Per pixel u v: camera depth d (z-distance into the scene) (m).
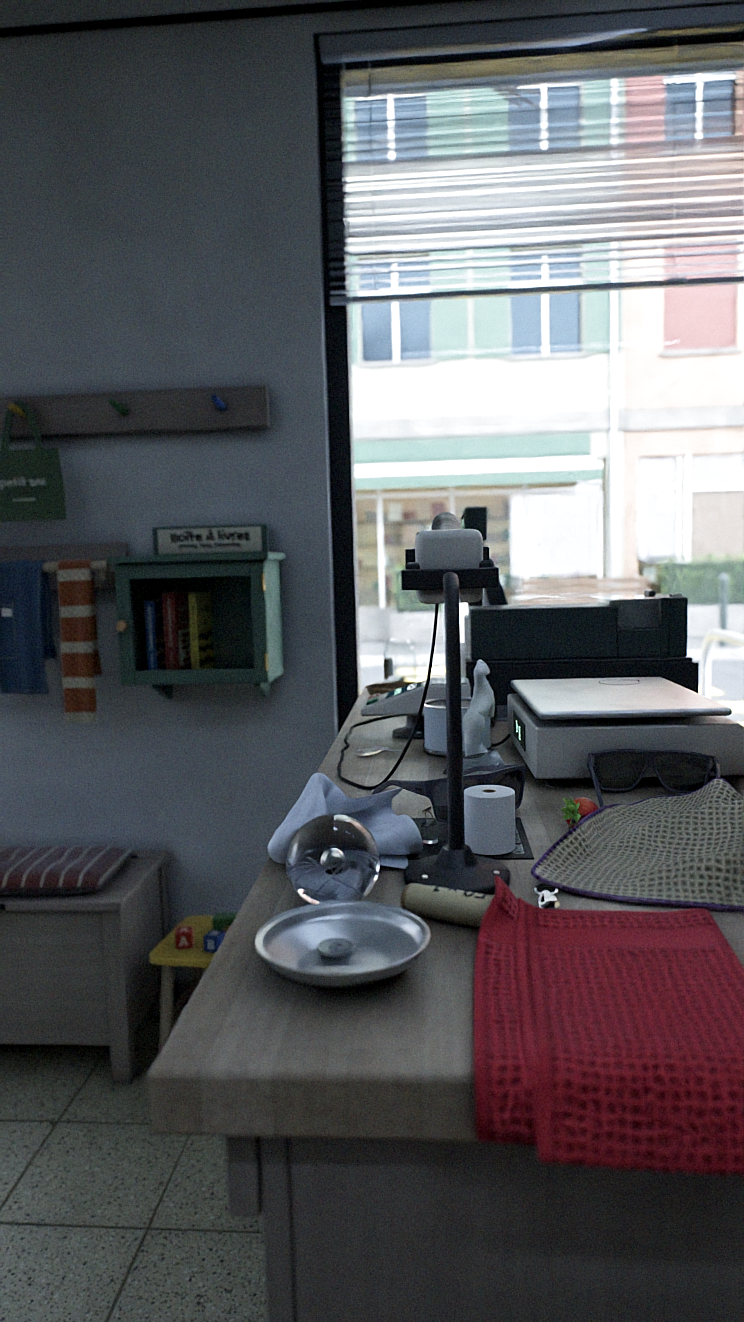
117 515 2.330
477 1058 0.499
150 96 2.207
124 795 2.413
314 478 2.280
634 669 1.566
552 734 1.094
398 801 1.065
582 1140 0.463
